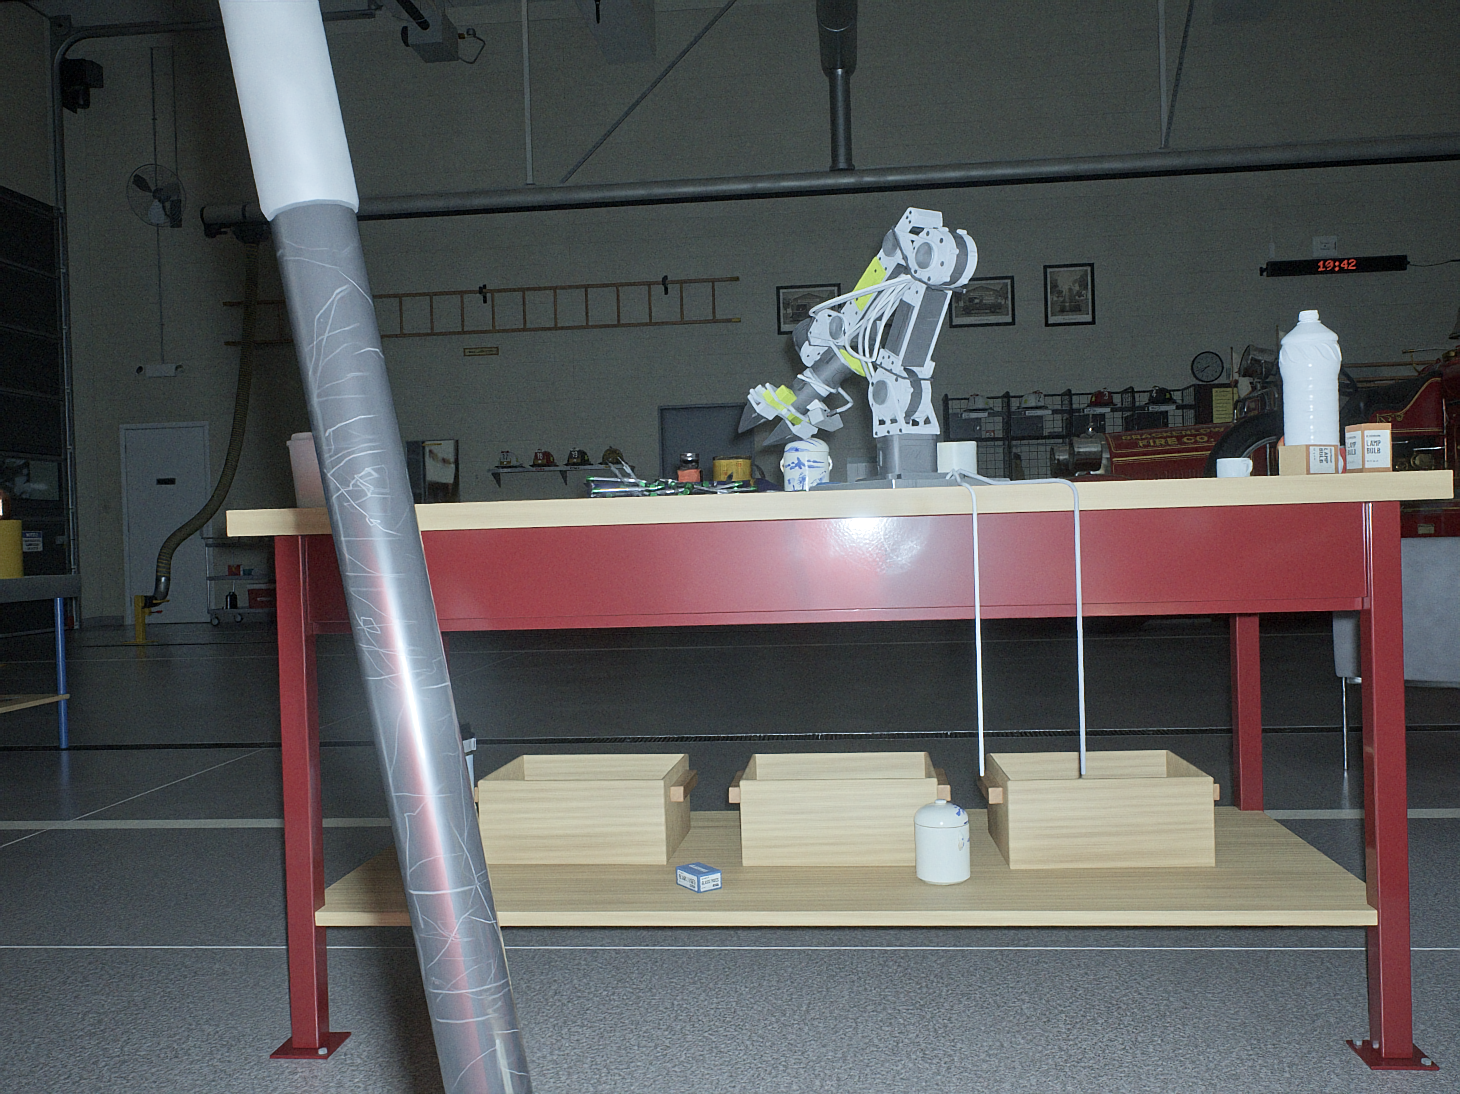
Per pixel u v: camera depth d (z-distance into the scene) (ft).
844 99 38.737
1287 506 6.023
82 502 43.529
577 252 42.690
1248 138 40.556
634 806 7.226
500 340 42.991
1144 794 6.844
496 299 42.980
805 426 7.394
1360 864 9.381
